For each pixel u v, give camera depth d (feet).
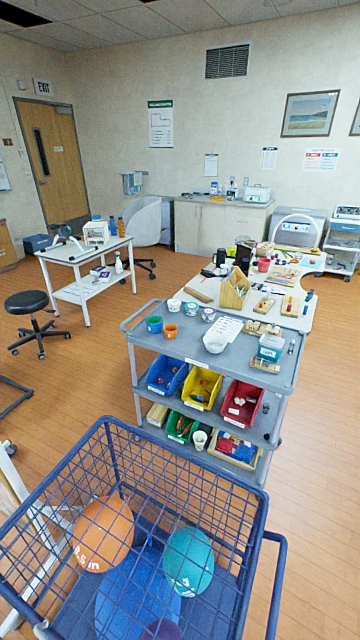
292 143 12.827
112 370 7.921
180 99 14.064
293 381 3.634
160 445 3.062
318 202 13.439
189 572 2.953
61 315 10.410
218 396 4.997
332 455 5.809
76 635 3.481
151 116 15.065
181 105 14.168
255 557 2.249
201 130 14.279
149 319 4.652
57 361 8.251
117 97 15.429
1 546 2.340
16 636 3.762
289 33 11.260
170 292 11.978
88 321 9.648
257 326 4.529
